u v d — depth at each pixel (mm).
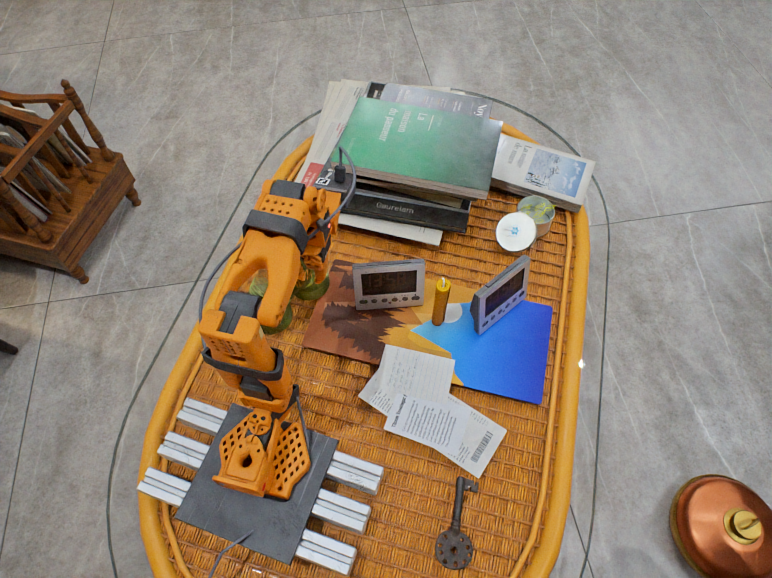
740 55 1922
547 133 1705
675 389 1236
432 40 1985
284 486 600
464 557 599
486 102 963
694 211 1525
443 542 605
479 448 670
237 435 632
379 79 1863
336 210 546
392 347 745
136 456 1170
